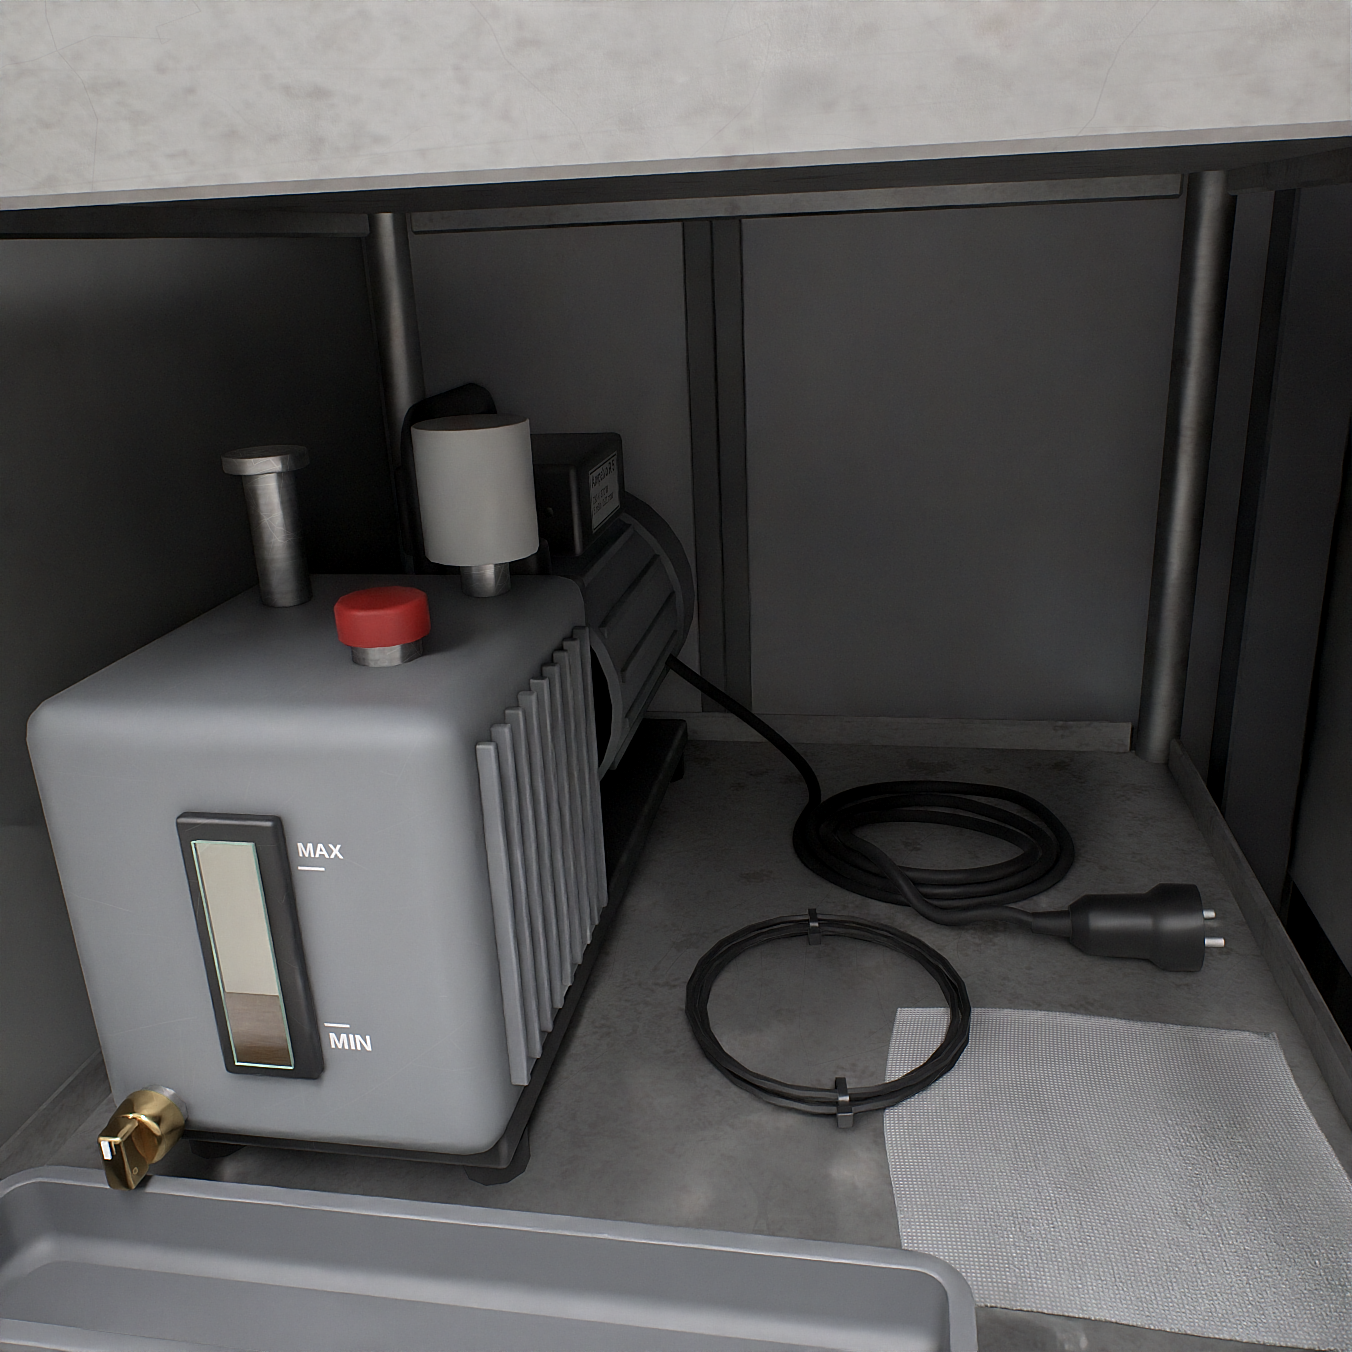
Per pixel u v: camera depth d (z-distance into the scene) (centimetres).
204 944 36.3
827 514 79.3
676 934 56.6
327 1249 37.8
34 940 46.8
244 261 60.9
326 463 70.0
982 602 79.6
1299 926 85.5
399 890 35.1
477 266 77.7
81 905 37.3
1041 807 65.8
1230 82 17.6
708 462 79.3
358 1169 42.9
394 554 79.8
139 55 20.1
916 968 53.1
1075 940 52.2
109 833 36.2
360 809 34.4
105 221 46.2
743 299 75.6
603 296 77.0
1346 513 64.6
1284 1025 48.3
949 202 65.2
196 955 37.2
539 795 40.1
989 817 66.1
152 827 35.9
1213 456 74.1
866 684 82.9
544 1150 43.4
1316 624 65.4
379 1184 42.1
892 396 76.1
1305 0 17.1
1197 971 52.0
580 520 56.1
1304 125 17.7
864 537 79.4
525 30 19.0
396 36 19.3
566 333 78.2
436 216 70.0
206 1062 38.7
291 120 20.1
